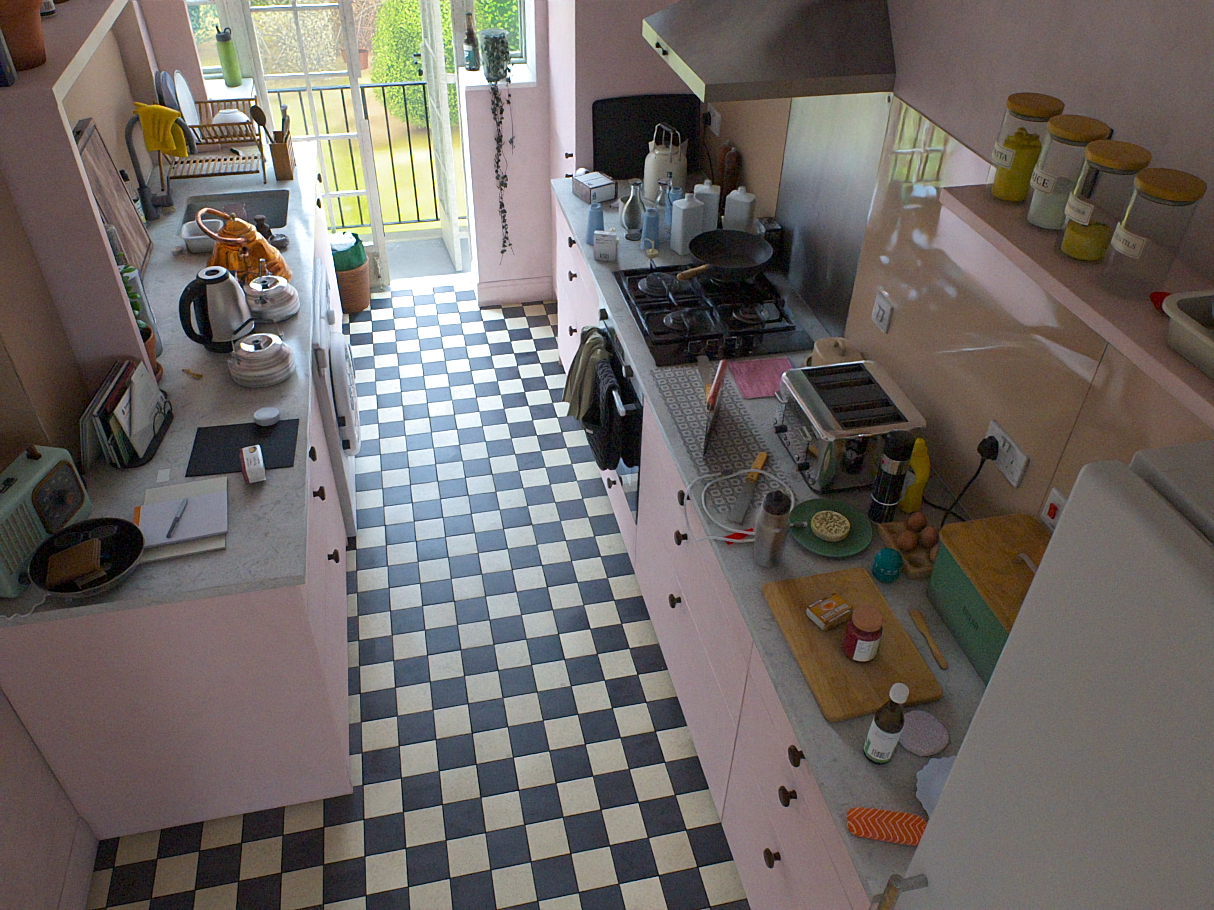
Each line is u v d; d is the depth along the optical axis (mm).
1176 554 851
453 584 3313
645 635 3145
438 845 2561
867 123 2545
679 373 2756
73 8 2593
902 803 1690
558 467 3824
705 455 2459
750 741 2200
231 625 2176
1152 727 900
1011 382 2063
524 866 2518
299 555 2155
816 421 2266
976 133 2083
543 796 2679
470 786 2700
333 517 3087
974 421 2221
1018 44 1910
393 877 2490
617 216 3588
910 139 2340
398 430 4001
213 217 3755
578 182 3672
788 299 3108
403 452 3886
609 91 3692
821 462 2272
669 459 2611
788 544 2205
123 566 2097
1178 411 1617
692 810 2651
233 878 2481
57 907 2287
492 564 3392
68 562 2035
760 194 3345
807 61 2333
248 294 2916
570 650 3091
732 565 2149
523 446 3928
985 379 2157
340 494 3339
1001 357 2087
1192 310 1365
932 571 2039
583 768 2751
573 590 3298
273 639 2233
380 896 2450
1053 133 1565
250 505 2285
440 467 3813
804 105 2912
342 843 2561
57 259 2309
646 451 2873
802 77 2329
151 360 2637
